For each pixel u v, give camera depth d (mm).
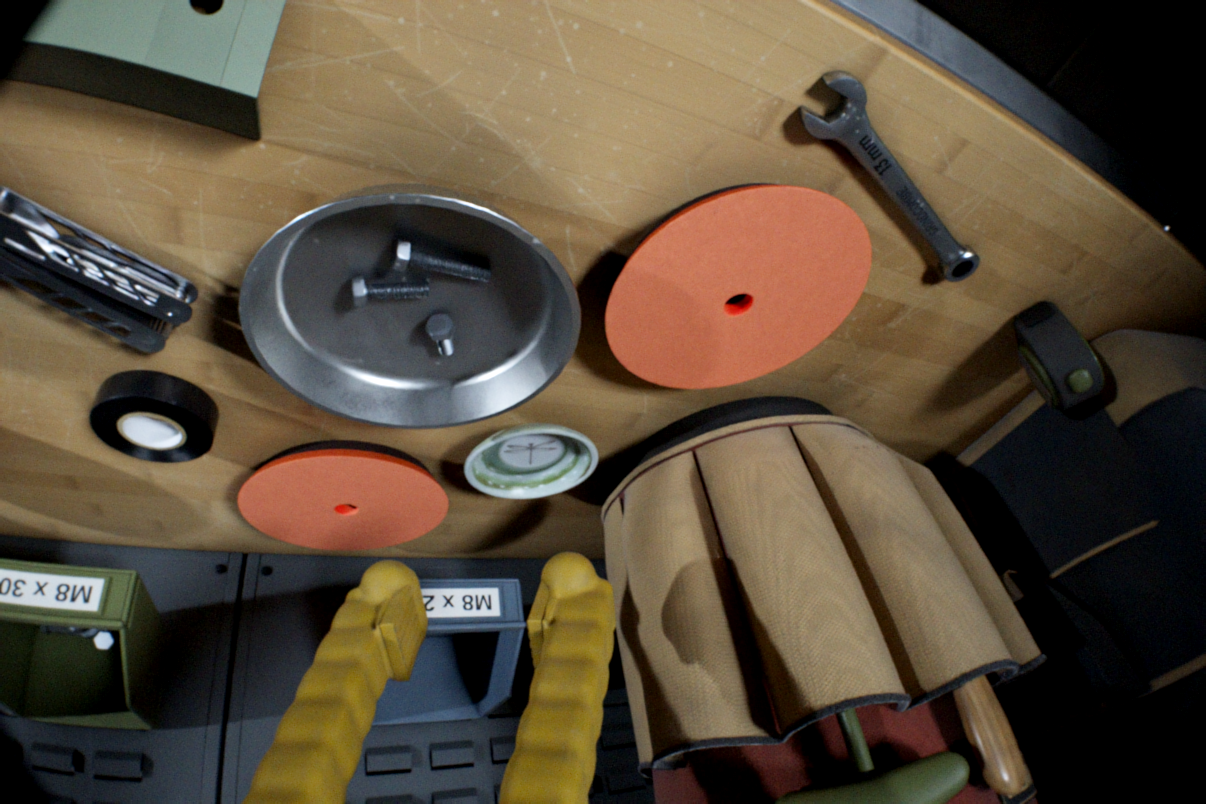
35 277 233
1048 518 474
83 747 366
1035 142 287
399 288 277
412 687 487
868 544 336
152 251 256
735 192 263
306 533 453
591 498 531
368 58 210
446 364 334
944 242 329
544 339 316
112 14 156
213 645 450
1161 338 443
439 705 486
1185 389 393
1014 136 283
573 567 257
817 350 406
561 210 281
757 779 298
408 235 263
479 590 426
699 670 310
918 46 370
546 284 294
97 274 243
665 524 364
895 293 370
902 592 311
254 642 465
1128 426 415
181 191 236
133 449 338
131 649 333
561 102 238
